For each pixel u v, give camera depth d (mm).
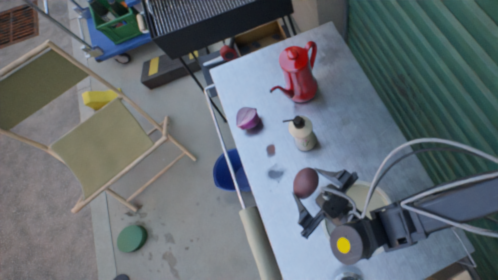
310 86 805
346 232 411
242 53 1603
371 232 422
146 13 1103
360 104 845
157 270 1415
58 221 1533
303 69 713
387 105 1446
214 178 1358
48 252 1472
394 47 1096
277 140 811
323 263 679
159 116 1764
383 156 778
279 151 797
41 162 1676
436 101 981
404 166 764
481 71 705
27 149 1714
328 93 865
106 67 1934
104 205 1554
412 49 982
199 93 1818
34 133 1755
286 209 733
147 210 1536
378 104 842
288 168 777
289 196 746
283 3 1161
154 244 1465
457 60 779
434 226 400
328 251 689
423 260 672
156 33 1114
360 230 412
